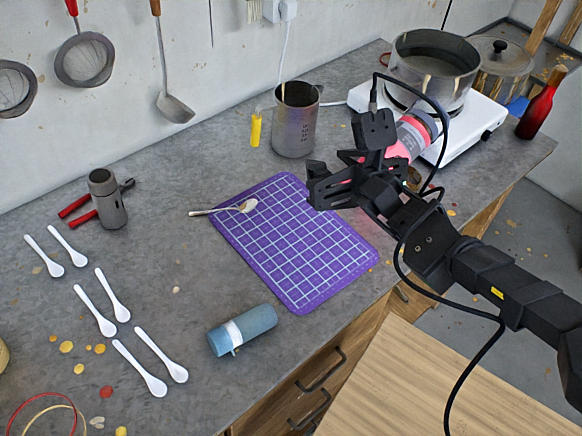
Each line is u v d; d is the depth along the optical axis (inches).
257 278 35.03
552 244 82.49
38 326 31.53
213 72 43.18
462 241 18.72
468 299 74.27
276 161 42.98
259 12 38.90
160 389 29.17
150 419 28.32
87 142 38.59
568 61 72.97
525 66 58.40
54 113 35.06
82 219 36.93
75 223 36.68
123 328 31.84
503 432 27.94
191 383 29.83
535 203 88.50
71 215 37.55
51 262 34.49
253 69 46.47
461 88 42.14
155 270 34.87
